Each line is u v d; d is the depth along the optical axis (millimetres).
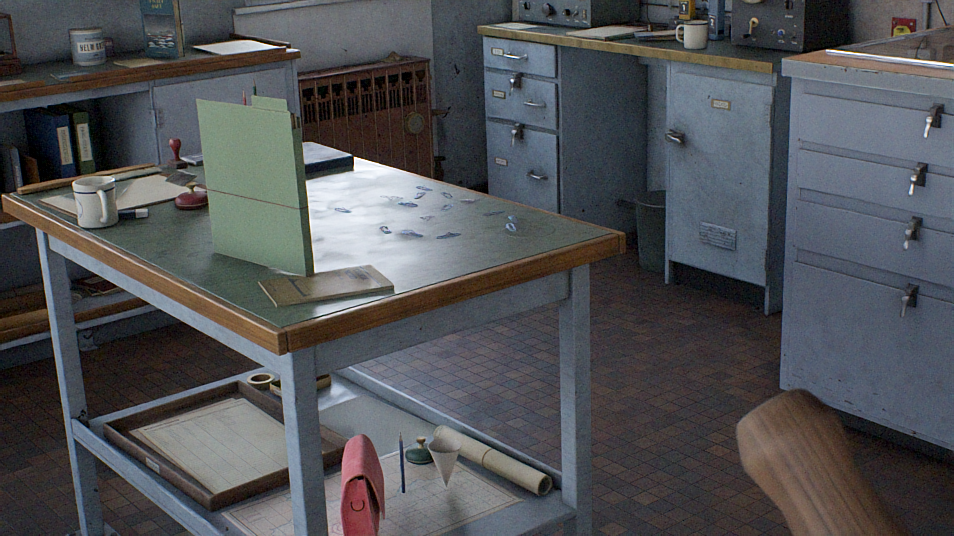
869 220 3308
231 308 2098
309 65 5145
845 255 3391
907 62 3202
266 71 4486
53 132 4195
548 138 5085
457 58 5607
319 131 5070
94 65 4364
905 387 3336
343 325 2058
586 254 2367
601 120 5156
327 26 5156
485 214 2573
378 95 5211
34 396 3984
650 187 5398
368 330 2165
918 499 3168
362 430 2967
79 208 2575
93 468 3071
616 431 3595
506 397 3844
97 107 4631
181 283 2230
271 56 4472
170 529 3164
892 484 3245
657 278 4831
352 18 5221
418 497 2651
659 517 3131
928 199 3159
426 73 5335
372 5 5267
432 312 2243
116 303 4361
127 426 3013
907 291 3246
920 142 3141
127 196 2798
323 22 5141
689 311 4482
